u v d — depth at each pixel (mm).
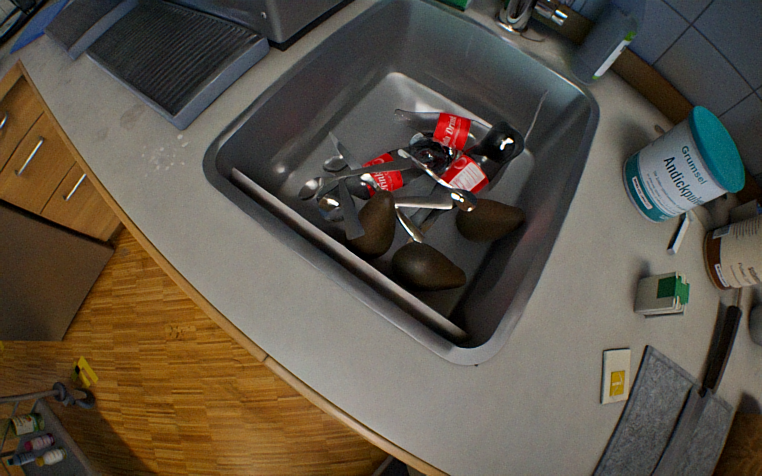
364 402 234
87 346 1042
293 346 246
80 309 1089
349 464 959
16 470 771
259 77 328
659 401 218
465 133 445
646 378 227
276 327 250
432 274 381
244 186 328
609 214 284
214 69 295
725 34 176
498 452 219
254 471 938
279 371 240
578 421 223
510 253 343
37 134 581
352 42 371
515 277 281
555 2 285
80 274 987
